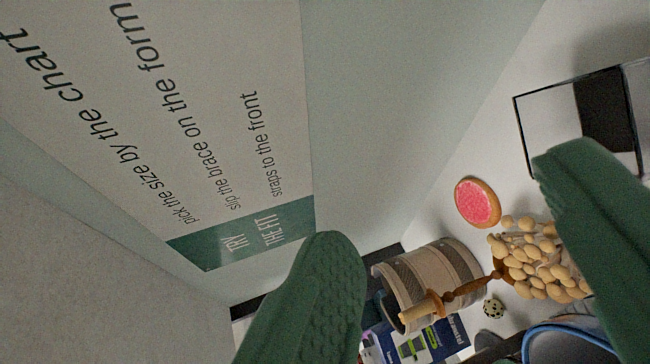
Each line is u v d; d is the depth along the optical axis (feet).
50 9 0.437
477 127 1.234
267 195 1.089
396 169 1.348
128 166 0.734
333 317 0.246
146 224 0.954
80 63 0.510
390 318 1.666
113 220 0.895
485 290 1.495
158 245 1.106
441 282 1.445
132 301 0.969
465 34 0.819
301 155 0.969
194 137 0.739
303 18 0.608
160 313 1.127
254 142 0.836
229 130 0.764
